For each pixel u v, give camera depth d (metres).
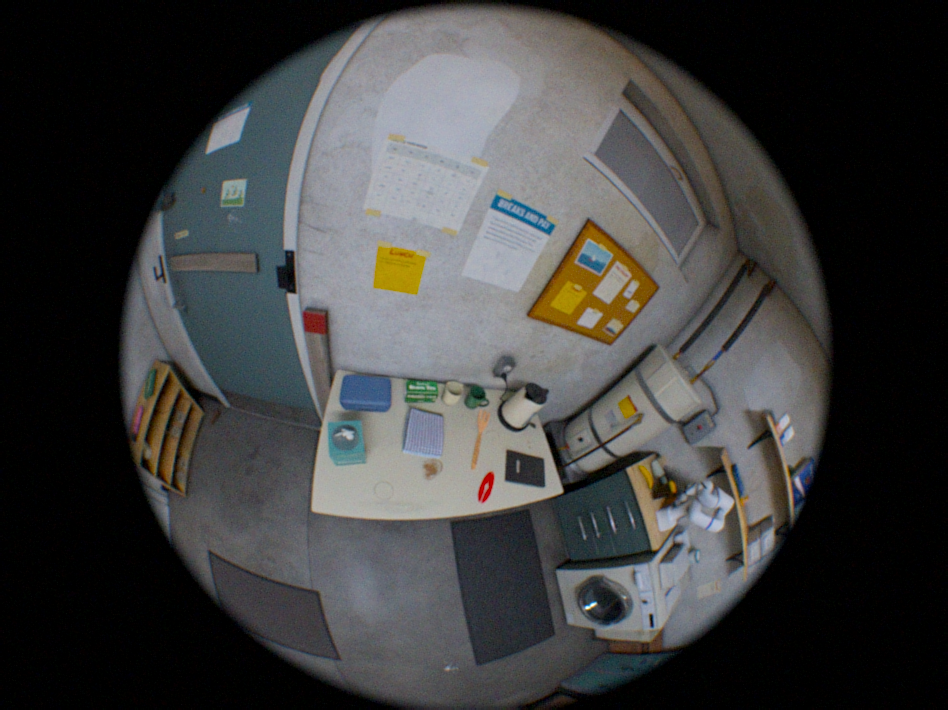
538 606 0.795
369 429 0.723
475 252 0.593
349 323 0.689
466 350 0.901
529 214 0.521
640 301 0.824
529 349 0.964
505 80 0.205
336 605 0.454
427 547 0.984
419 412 0.797
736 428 0.599
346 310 0.648
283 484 0.832
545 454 0.964
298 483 0.896
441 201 0.463
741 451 0.514
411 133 0.306
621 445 1.105
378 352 0.819
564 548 1.216
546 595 0.875
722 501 0.407
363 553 0.800
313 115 0.166
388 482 0.621
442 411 0.919
